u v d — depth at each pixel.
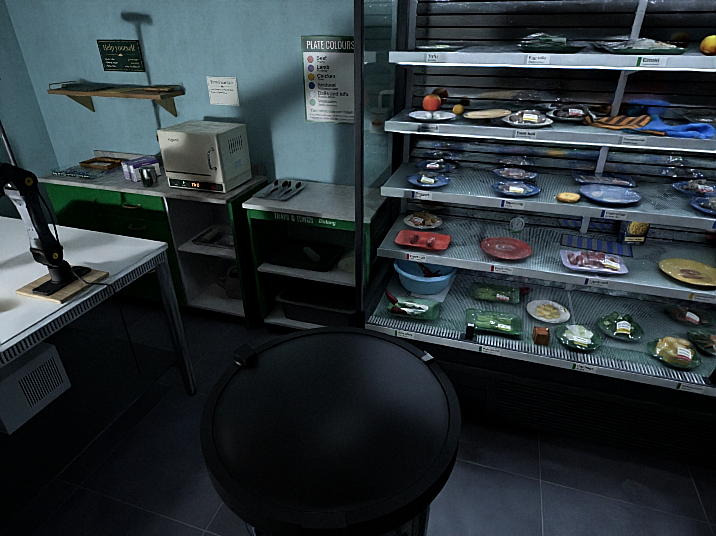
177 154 2.338
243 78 2.457
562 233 2.121
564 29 1.793
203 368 2.447
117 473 1.874
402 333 1.926
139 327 2.781
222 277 2.872
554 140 1.629
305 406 0.816
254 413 0.802
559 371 1.779
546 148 2.014
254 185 2.562
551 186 1.900
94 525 1.680
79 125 2.952
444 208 2.290
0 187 1.305
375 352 0.951
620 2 1.701
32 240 1.462
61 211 2.755
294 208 2.231
